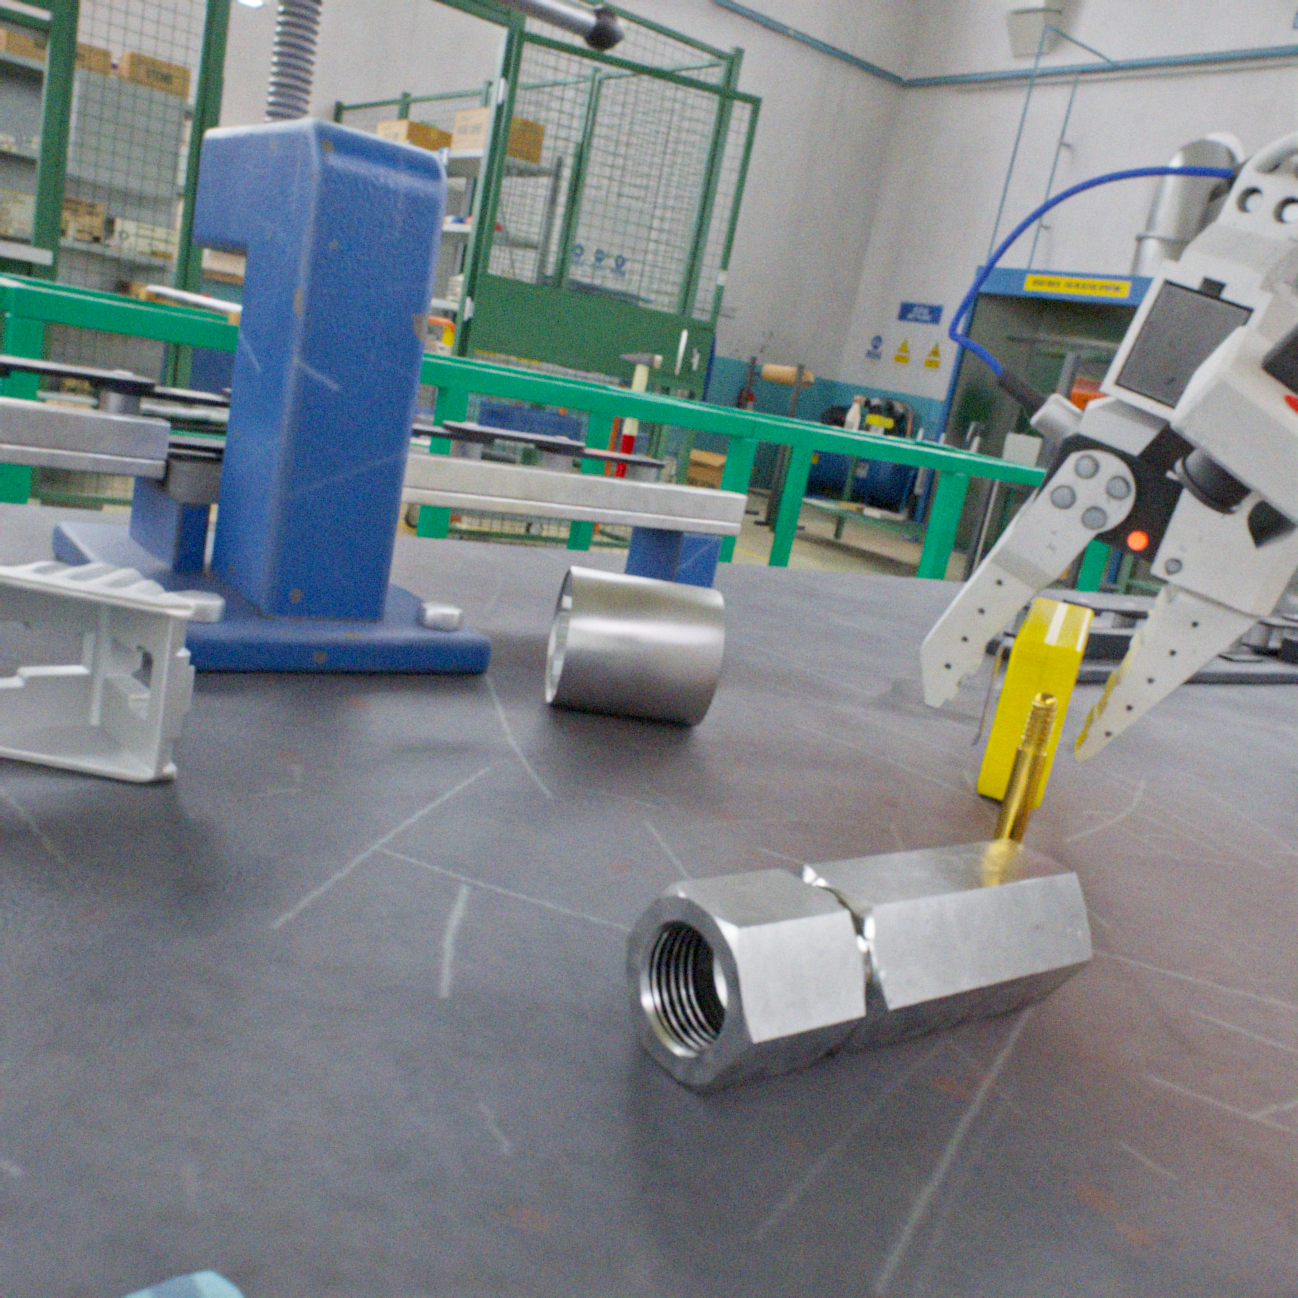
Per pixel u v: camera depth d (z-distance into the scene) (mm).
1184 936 281
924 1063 202
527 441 470
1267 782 446
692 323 5254
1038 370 10334
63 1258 128
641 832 278
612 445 5888
